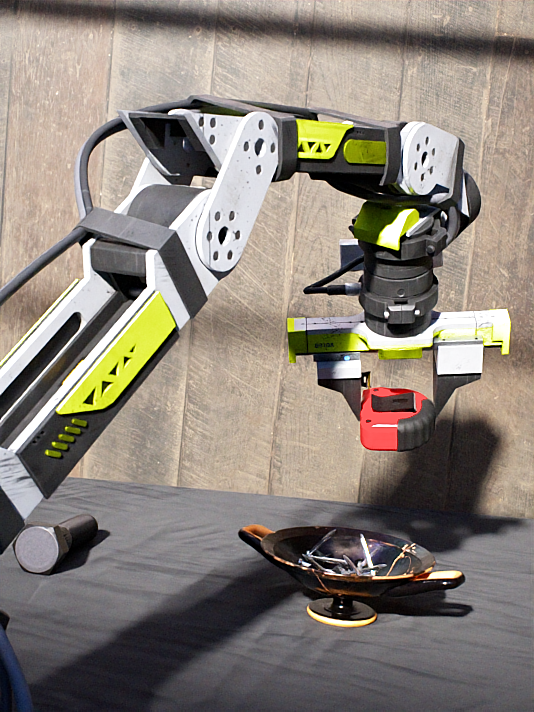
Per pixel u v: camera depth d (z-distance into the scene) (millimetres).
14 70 1505
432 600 1191
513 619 1156
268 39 1496
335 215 1520
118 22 1497
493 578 1284
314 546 1147
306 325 1044
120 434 1557
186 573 1206
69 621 1044
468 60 1496
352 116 921
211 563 1247
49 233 1528
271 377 1546
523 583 1275
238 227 773
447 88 1500
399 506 1563
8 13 1497
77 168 787
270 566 1255
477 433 1550
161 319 727
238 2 1492
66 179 1520
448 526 1485
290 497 1560
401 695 948
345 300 1533
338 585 1055
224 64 1501
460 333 1040
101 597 1112
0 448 646
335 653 1025
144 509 1436
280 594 1167
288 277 1530
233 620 1083
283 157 795
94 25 1497
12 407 726
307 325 1044
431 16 1490
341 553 1170
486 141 1507
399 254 970
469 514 1556
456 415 1548
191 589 1158
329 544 1175
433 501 1561
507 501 1560
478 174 1512
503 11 1488
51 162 1518
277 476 1561
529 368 1539
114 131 815
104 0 1494
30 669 933
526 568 1333
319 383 1060
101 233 741
